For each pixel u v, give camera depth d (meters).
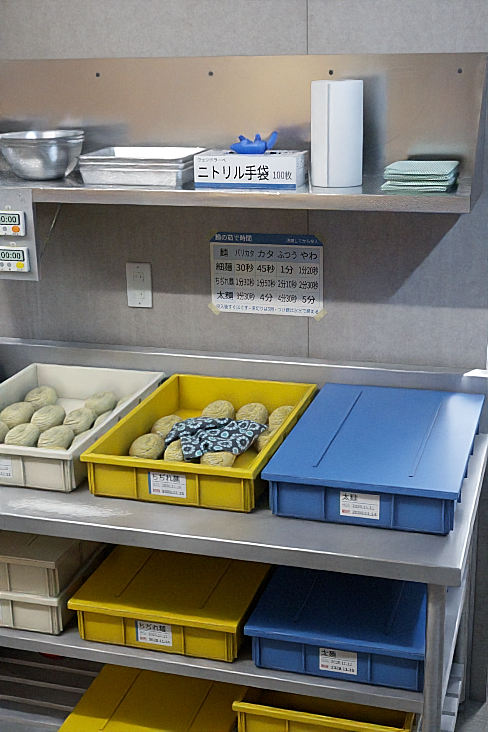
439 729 2.113
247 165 2.366
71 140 2.526
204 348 2.795
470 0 2.348
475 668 2.842
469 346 2.584
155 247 2.750
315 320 2.681
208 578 2.424
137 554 2.543
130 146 2.684
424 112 2.447
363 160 2.522
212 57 2.554
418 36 2.403
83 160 2.460
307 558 2.037
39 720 2.575
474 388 2.558
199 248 2.715
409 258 2.562
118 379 2.804
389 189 2.292
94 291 2.840
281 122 2.552
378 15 2.415
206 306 2.757
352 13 2.430
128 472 2.239
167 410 2.693
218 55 2.550
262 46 2.513
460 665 2.755
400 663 2.155
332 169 2.337
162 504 2.243
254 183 2.373
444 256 2.536
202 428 2.475
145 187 2.419
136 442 2.435
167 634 2.303
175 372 2.782
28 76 2.708
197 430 2.475
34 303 2.906
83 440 2.326
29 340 2.923
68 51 2.659
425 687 2.087
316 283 2.649
